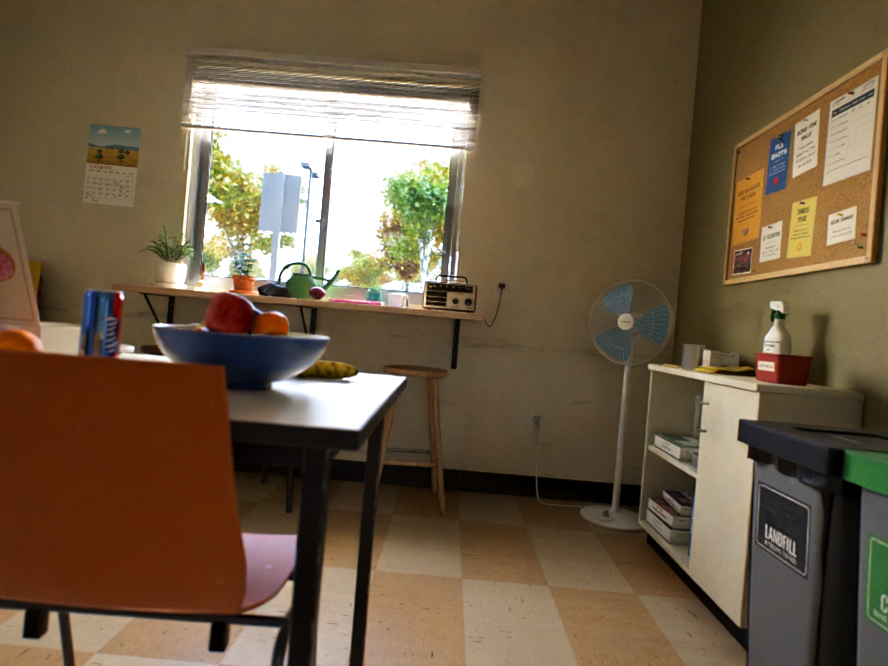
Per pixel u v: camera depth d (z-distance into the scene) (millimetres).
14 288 957
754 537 1362
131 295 3141
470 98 3273
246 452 741
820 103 1963
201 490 677
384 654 1515
